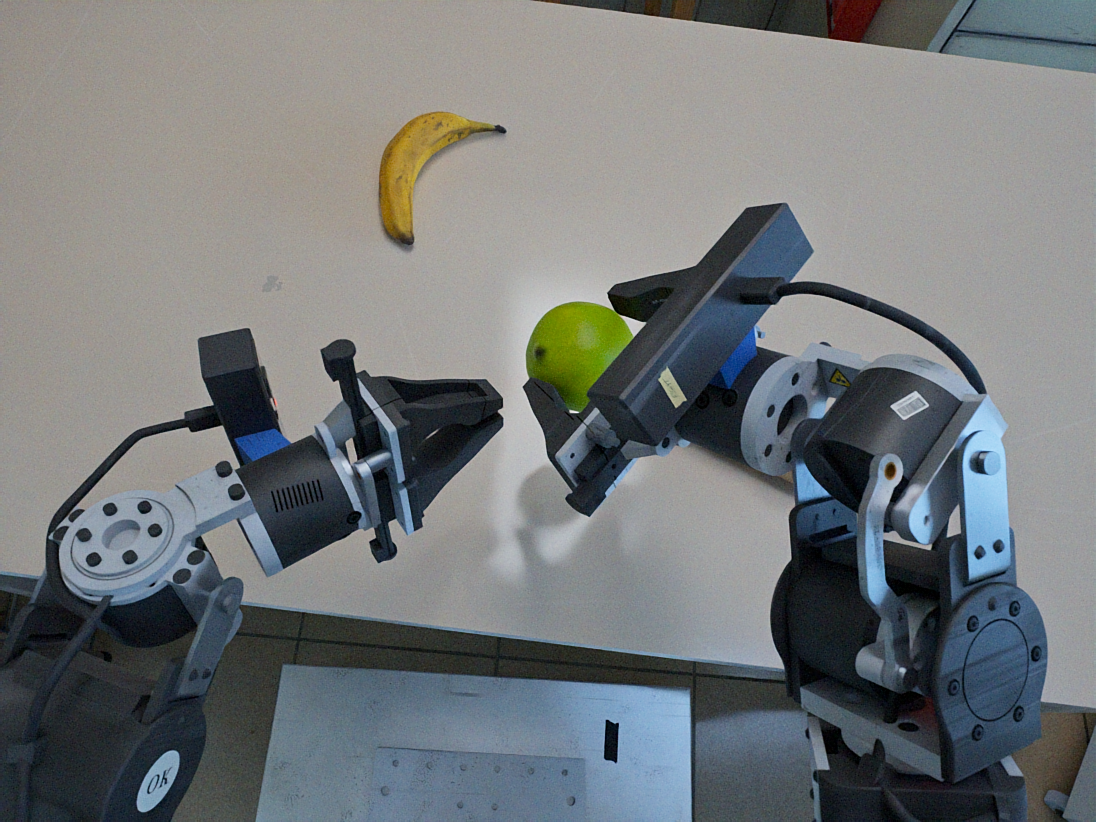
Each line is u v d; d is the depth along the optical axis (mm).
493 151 741
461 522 610
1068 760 1297
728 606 597
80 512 364
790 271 353
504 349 666
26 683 345
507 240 706
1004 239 735
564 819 797
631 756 831
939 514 292
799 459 363
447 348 664
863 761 323
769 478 636
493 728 834
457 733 830
